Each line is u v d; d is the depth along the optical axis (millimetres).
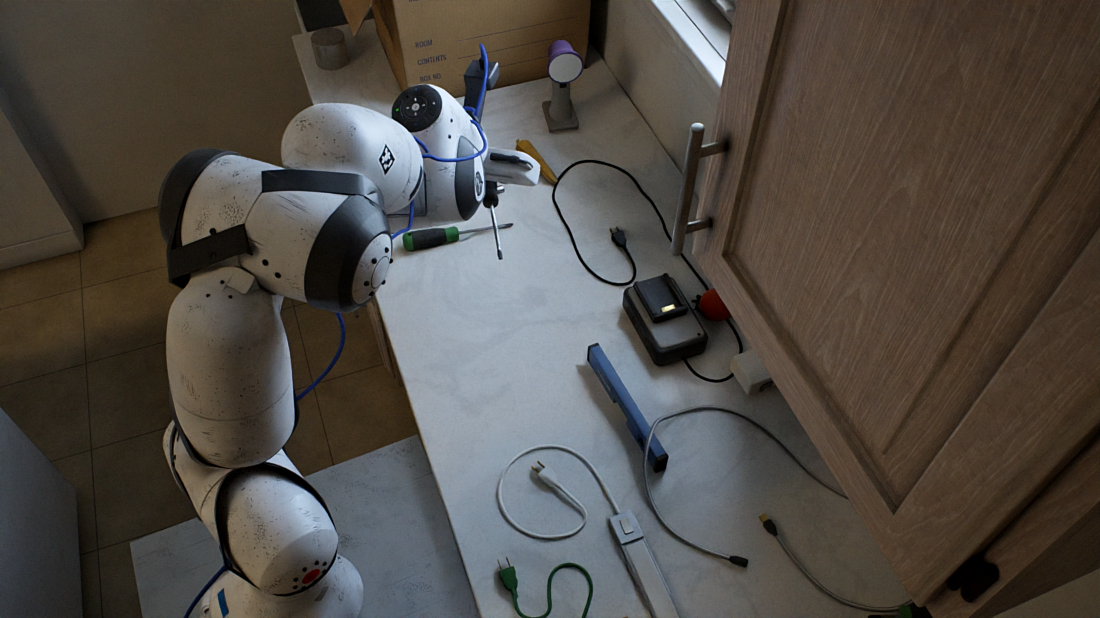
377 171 837
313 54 1927
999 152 467
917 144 528
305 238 738
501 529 1241
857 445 708
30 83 2434
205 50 2556
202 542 1268
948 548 614
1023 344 489
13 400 2427
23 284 2689
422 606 1215
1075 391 461
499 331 1458
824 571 1207
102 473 2292
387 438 2369
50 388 2454
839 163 611
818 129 624
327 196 762
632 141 1758
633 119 1800
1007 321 507
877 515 694
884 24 525
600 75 1890
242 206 745
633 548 1212
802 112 637
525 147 1694
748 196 771
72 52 2413
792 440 1336
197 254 755
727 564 1212
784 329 777
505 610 1169
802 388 755
